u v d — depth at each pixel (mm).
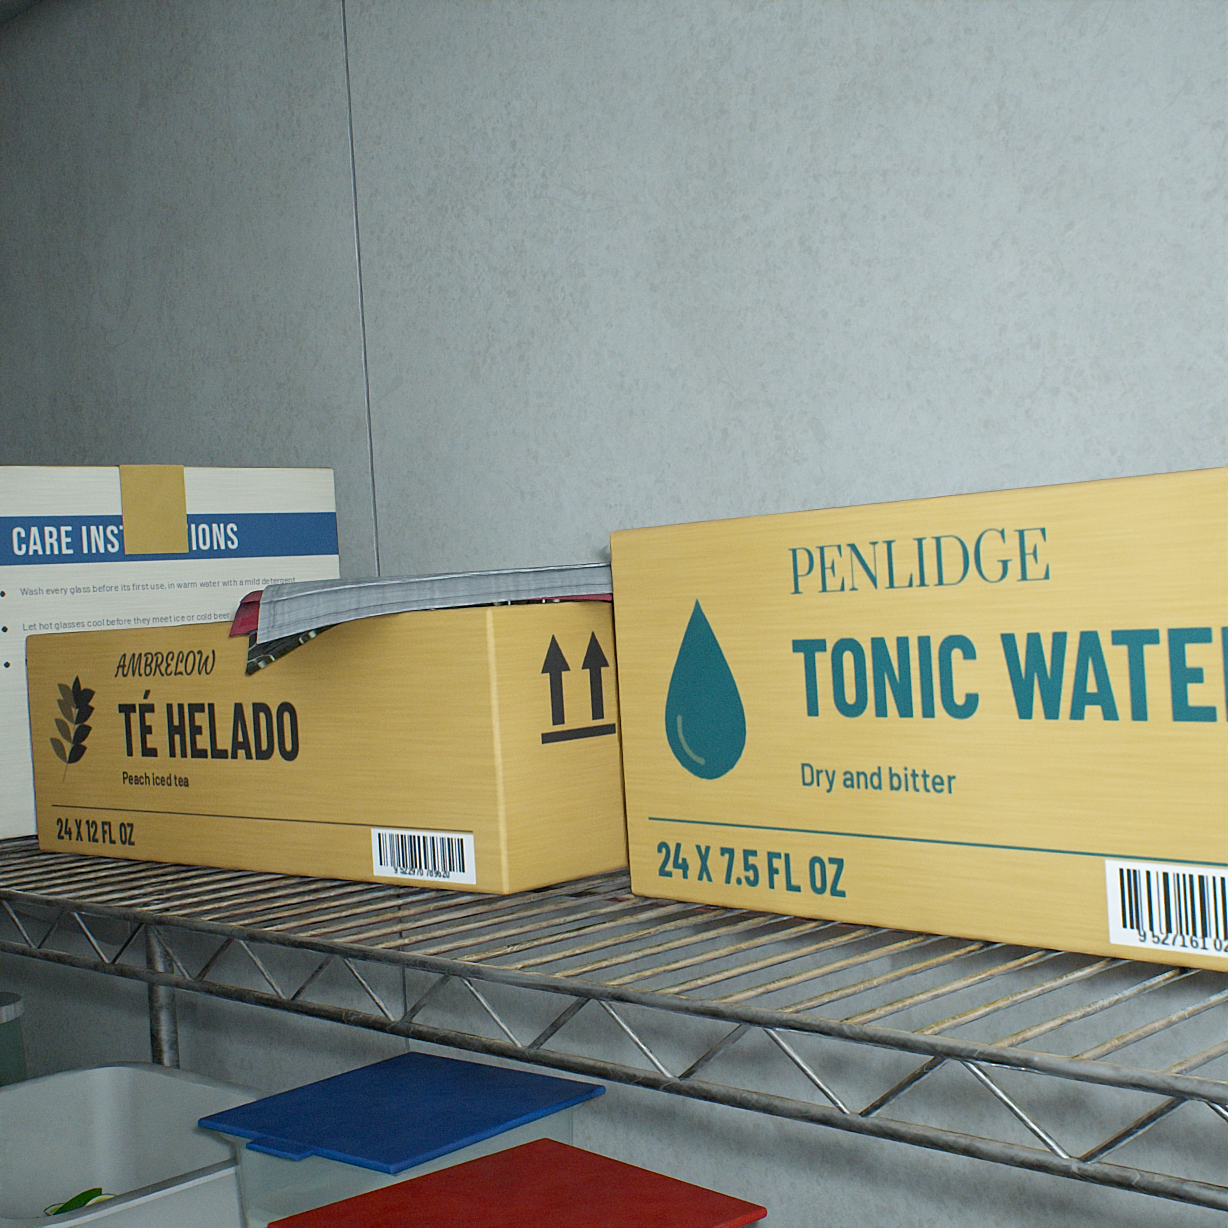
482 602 831
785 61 1142
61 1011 1895
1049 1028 512
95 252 1767
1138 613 574
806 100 1131
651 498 1244
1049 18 1006
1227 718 553
